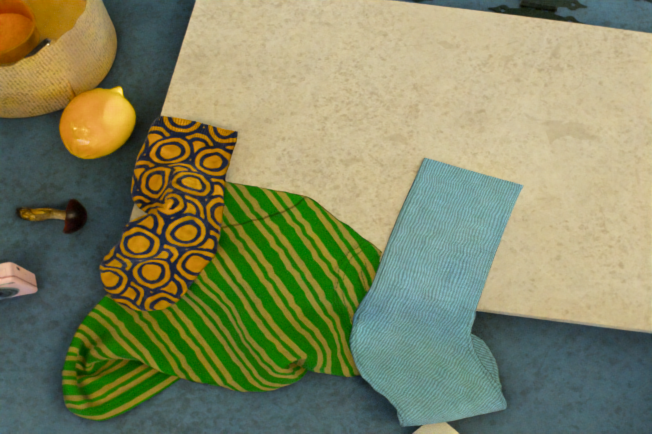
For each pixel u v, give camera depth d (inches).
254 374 28.82
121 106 30.43
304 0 32.28
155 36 33.46
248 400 29.29
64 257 30.86
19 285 28.91
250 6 32.24
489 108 30.87
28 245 31.02
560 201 29.80
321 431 28.95
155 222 28.02
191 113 30.96
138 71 33.02
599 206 29.73
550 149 30.37
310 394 29.33
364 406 29.18
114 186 31.64
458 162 30.27
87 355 29.17
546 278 29.01
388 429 28.94
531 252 29.28
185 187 28.68
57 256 30.88
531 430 28.86
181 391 29.41
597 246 29.31
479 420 28.99
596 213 29.66
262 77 31.34
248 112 30.94
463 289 28.77
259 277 28.62
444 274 28.86
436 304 28.69
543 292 28.87
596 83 31.11
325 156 30.40
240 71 31.43
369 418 29.06
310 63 31.49
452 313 28.71
